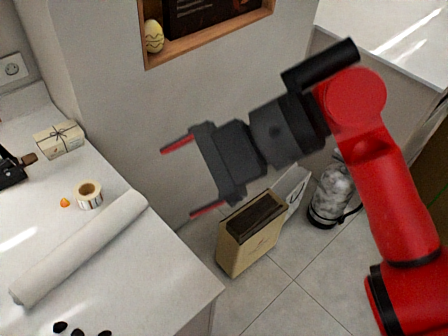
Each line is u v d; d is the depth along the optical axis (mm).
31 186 1017
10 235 916
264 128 445
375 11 1824
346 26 1708
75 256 847
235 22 1328
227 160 478
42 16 870
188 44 1215
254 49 1474
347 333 1685
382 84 388
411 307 407
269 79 1707
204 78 1358
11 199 985
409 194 430
